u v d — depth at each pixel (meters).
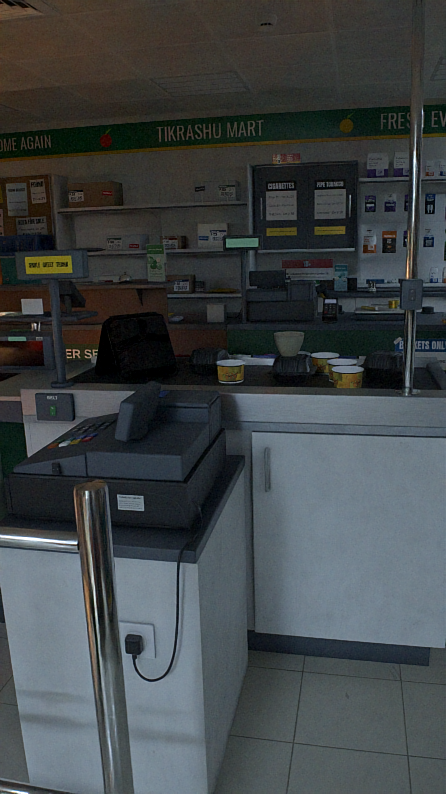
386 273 5.036
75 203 5.149
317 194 4.886
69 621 1.392
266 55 3.563
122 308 3.651
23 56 3.416
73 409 1.908
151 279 3.592
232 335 3.533
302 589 1.913
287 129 4.958
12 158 5.455
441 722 1.711
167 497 1.351
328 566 1.877
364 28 3.111
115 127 5.218
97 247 5.456
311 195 4.897
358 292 4.917
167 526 1.368
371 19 2.987
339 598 1.895
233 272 5.276
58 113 4.952
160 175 5.202
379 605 1.875
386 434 1.747
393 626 1.883
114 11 2.800
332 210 4.893
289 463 1.824
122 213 5.341
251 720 1.747
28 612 1.409
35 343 2.350
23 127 5.378
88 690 1.429
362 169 4.870
